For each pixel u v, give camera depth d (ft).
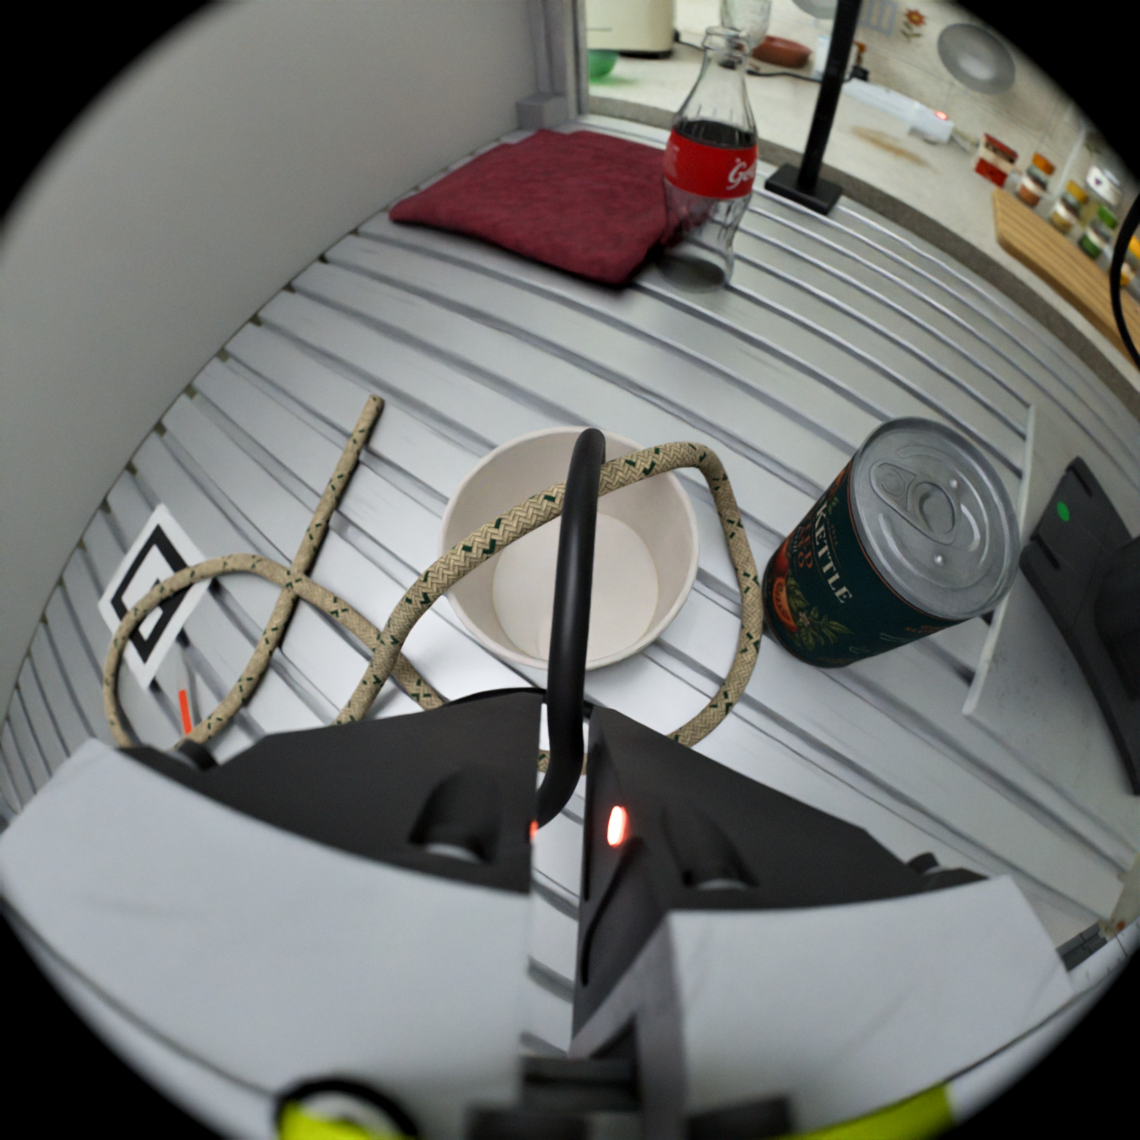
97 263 0.548
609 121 1.296
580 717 0.286
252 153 0.702
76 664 0.732
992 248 1.144
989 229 1.195
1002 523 0.422
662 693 0.698
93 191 0.425
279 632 0.725
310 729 0.175
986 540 0.416
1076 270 1.087
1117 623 0.554
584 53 1.077
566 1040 0.521
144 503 0.853
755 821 0.175
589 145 1.152
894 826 0.607
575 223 0.976
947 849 0.582
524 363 0.899
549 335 0.921
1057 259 1.093
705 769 0.230
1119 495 0.736
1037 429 0.795
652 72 1.624
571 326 0.928
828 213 1.082
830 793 0.635
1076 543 0.670
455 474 0.826
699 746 0.671
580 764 0.296
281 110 0.671
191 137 0.541
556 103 1.196
